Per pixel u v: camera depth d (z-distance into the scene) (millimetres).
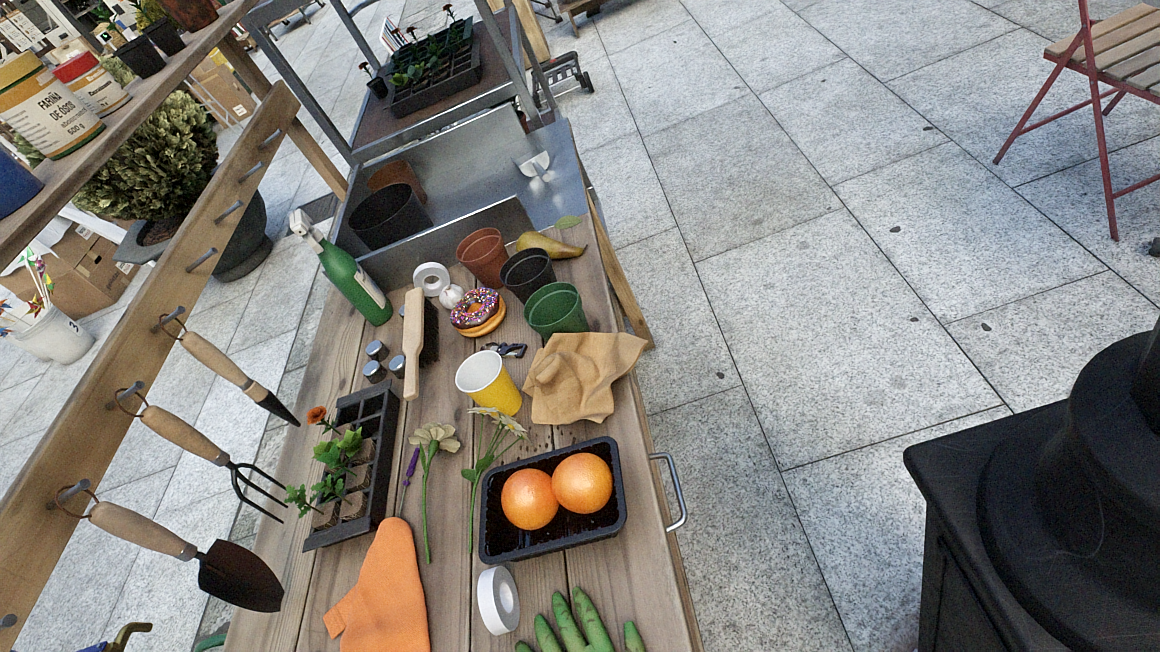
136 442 2907
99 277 4144
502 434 918
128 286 4326
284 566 903
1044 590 496
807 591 1408
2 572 572
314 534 870
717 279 2194
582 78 3559
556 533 771
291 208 4172
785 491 1584
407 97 1622
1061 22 2448
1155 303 1555
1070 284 1675
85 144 798
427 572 804
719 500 1634
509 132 1556
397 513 891
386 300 1246
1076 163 1946
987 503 559
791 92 2836
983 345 1650
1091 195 1844
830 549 1450
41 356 3913
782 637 1364
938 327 1737
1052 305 1654
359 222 1377
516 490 743
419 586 782
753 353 1916
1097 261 1692
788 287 2045
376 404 1045
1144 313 1548
